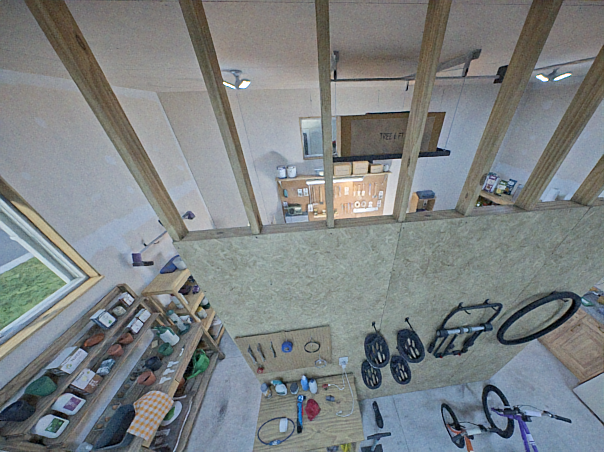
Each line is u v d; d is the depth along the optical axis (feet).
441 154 5.806
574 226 3.821
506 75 2.493
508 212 3.475
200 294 9.191
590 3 2.580
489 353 7.080
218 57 4.288
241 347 4.763
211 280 3.502
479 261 4.082
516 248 3.987
